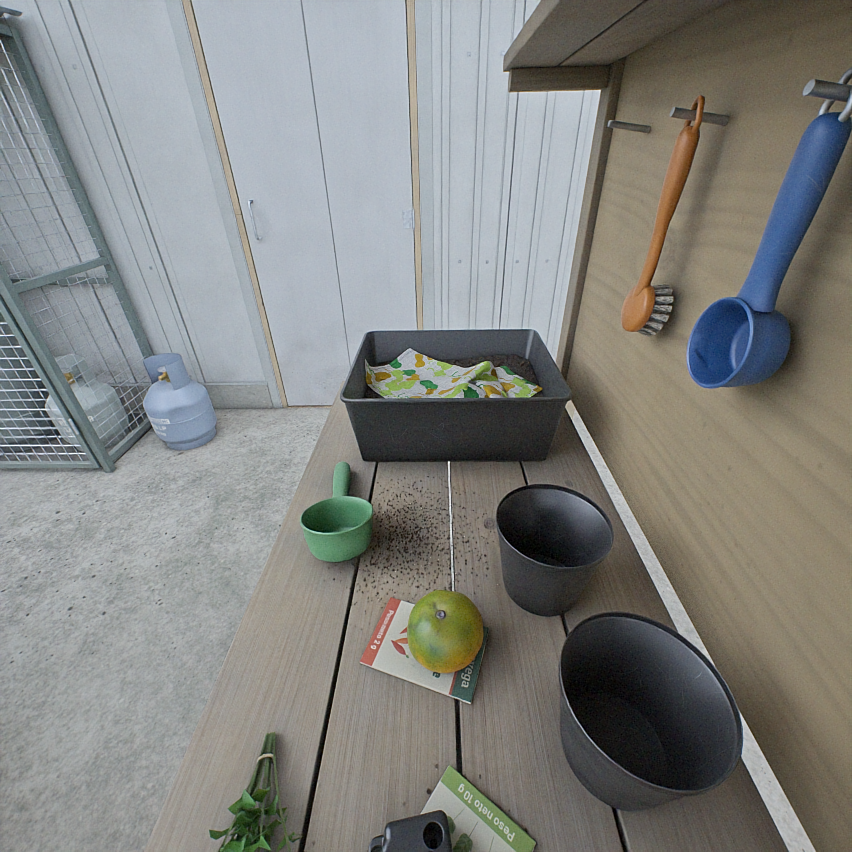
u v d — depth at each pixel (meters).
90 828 0.977
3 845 0.955
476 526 0.598
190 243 2.078
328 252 2.093
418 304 2.225
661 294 0.491
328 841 0.326
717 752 0.301
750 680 0.380
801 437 0.325
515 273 2.125
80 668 1.286
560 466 0.707
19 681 1.257
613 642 0.378
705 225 0.441
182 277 2.171
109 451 2.239
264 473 2.065
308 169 1.896
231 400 2.572
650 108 0.553
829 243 0.301
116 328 2.143
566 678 0.369
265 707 0.406
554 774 0.358
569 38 0.485
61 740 1.127
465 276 2.139
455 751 0.373
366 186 1.929
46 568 1.606
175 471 2.092
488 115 1.769
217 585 1.527
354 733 0.387
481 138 1.808
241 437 2.335
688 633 1.341
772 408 0.353
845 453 0.290
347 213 1.993
